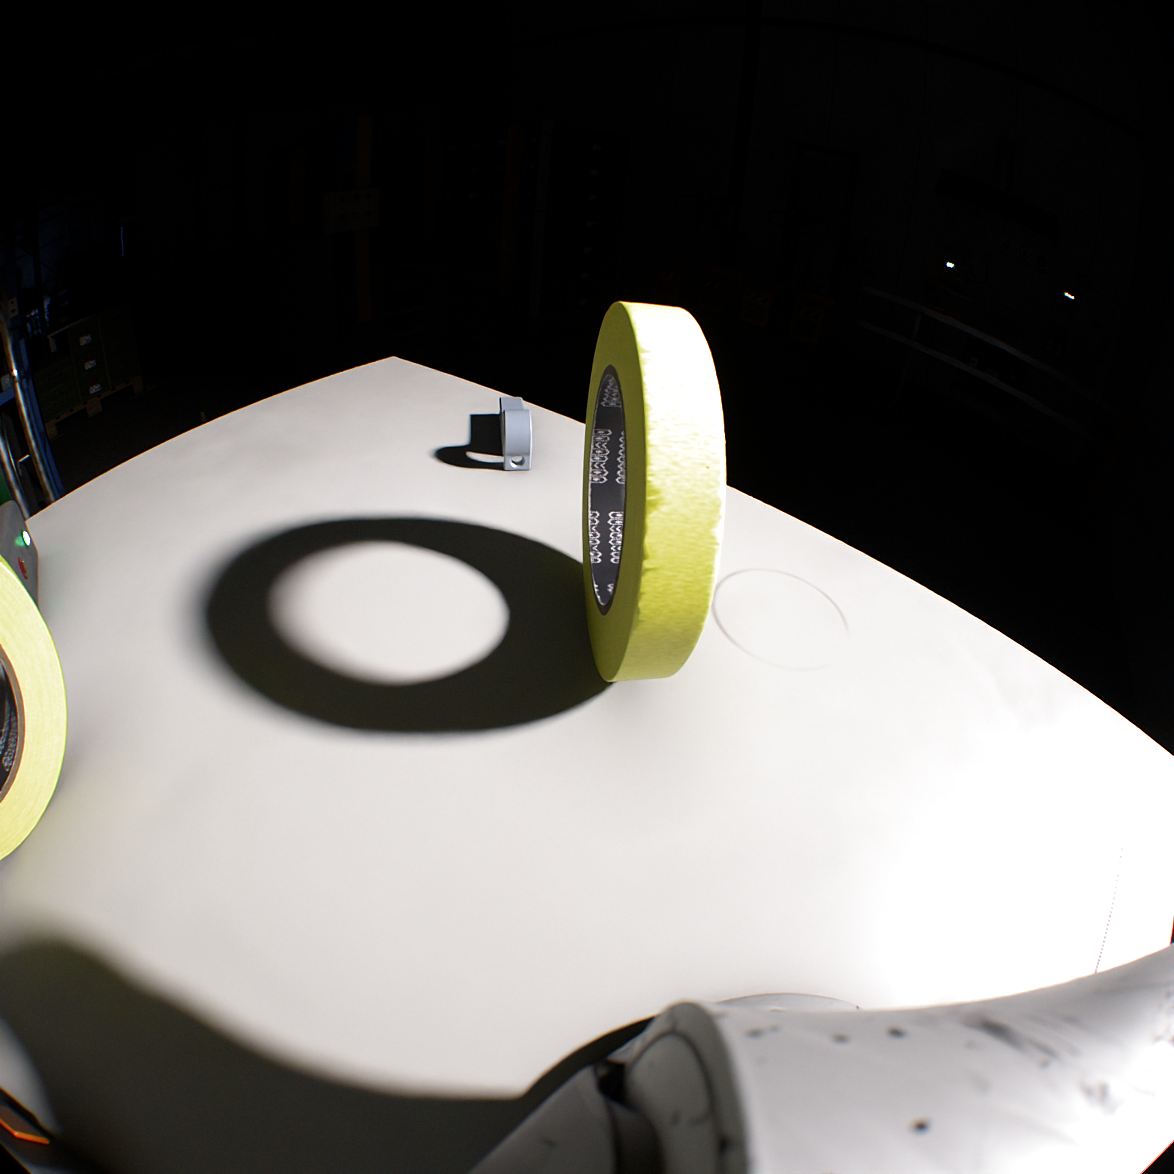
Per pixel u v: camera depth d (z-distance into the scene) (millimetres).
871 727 187
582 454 336
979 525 2358
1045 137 2099
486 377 3160
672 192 5143
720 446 121
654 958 122
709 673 205
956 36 1936
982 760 173
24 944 68
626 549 140
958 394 3893
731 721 188
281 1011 94
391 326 3074
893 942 121
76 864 103
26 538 187
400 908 127
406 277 3071
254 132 4104
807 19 2796
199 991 90
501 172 3101
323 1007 99
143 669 174
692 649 144
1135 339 2278
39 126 2737
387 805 151
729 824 156
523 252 3291
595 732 181
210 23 3151
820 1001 101
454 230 3599
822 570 263
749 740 182
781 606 239
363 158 2055
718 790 166
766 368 3939
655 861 146
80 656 171
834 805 161
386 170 3179
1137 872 114
